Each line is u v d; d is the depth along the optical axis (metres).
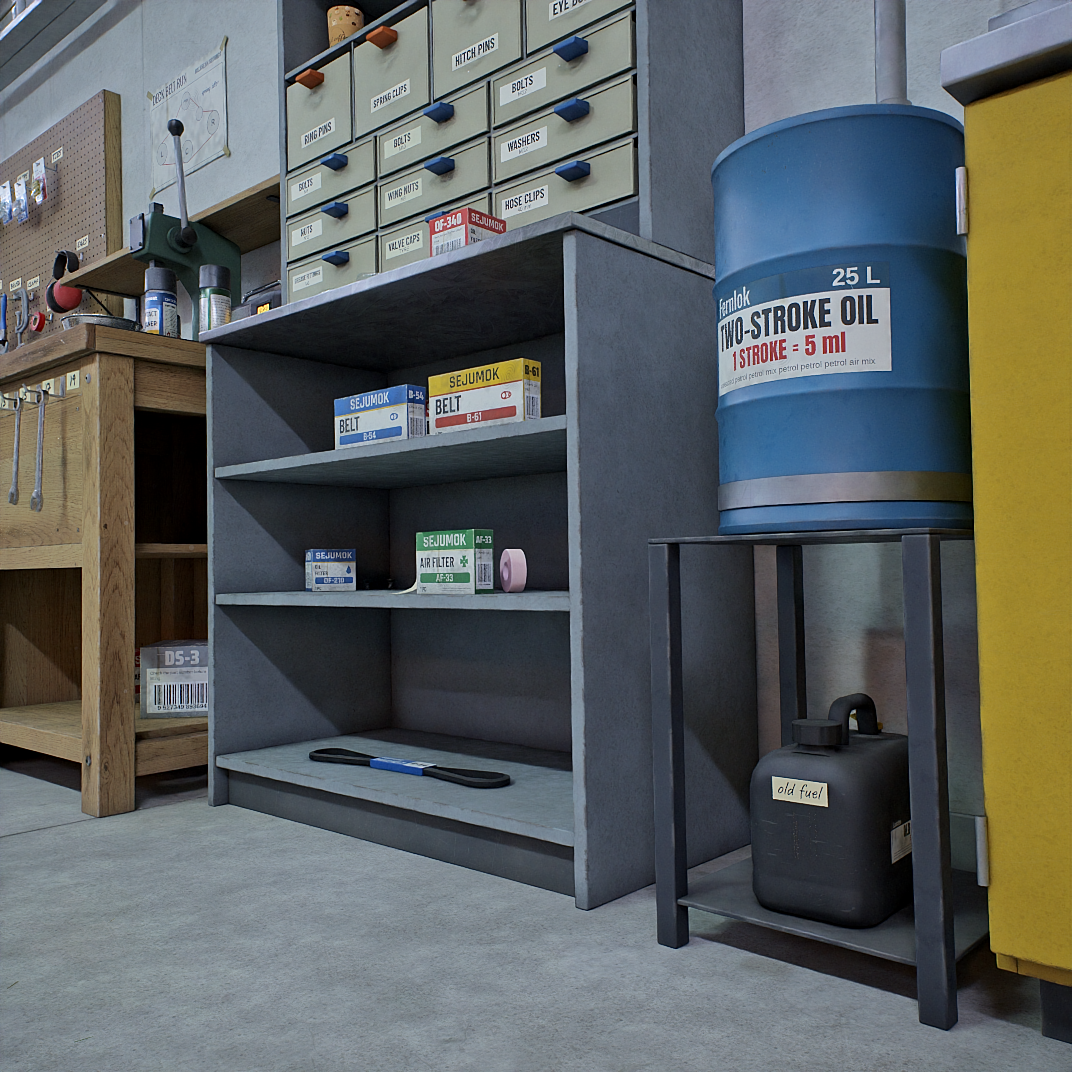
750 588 1.604
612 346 1.359
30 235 3.474
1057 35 0.852
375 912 1.292
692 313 1.507
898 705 1.461
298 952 1.163
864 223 1.063
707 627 1.508
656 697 1.171
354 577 1.964
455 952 1.153
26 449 2.073
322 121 1.977
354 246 1.898
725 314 1.171
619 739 1.340
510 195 1.622
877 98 1.160
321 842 1.630
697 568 1.493
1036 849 0.874
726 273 1.163
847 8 1.531
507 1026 0.966
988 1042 0.926
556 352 1.898
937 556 0.973
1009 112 0.898
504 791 1.546
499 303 1.671
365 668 2.163
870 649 1.490
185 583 2.698
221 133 2.738
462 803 1.472
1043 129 0.879
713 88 1.570
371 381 2.203
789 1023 0.965
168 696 2.132
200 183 2.820
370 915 1.281
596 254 1.340
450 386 1.539
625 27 1.469
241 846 1.617
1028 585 0.880
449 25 1.731
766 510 1.105
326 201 1.967
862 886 1.046
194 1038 0.957
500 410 1.468
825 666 1.537
